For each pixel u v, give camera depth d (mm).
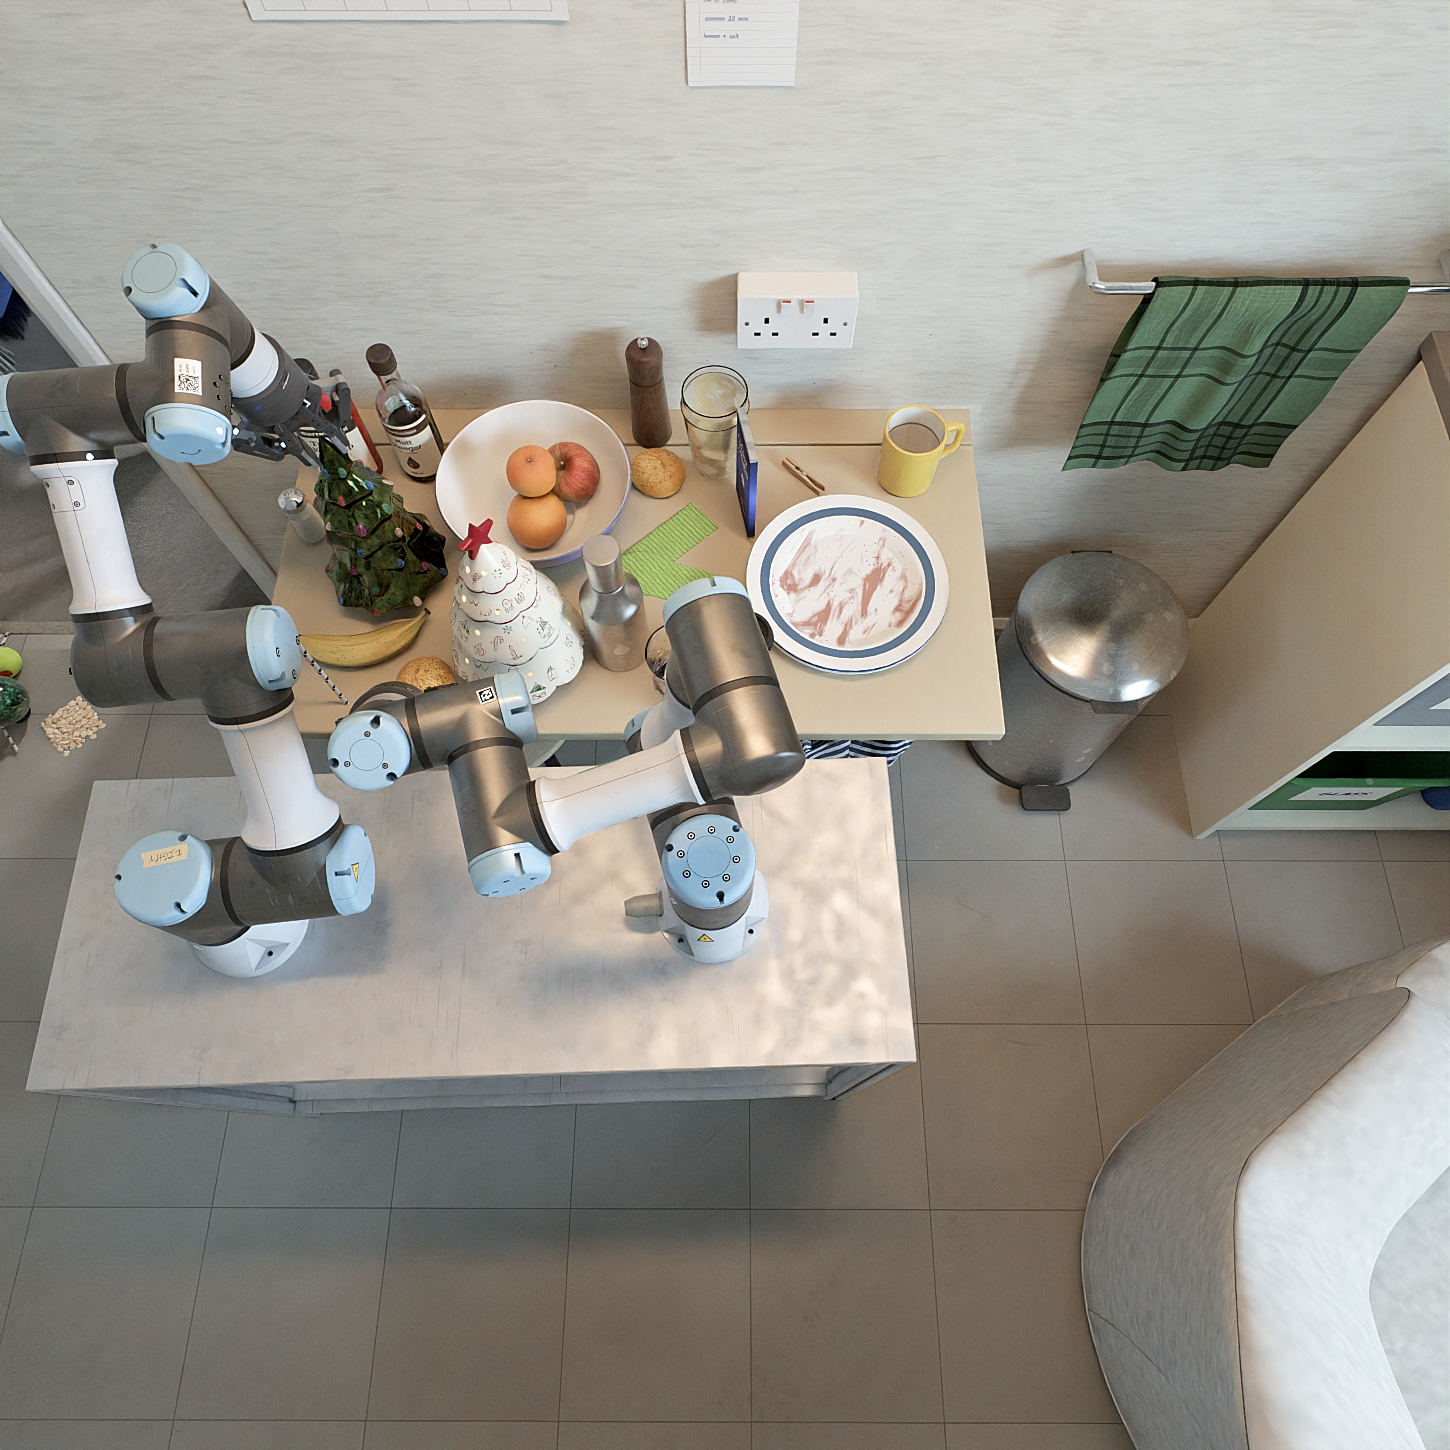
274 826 951
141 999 1122
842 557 1339
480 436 1344
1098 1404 1622
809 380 1401
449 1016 1114
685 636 824
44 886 1953
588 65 998
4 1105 1800
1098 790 2022
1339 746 1537
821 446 1428
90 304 1280
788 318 1246
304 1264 1702
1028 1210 1731
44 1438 1609
